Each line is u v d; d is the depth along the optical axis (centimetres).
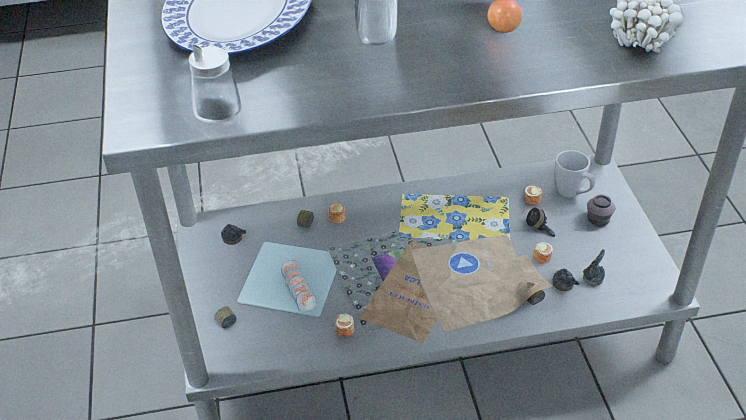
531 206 232.9
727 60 159.6
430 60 162.2
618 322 205.8
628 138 285.9
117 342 232.8
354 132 152.3
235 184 275.4
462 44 165.6
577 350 226.9
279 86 157.8
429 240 225.0
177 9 172.2
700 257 196.8
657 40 161.2
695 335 229.2
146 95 156.9
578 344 228.4
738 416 211.8
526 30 168.3
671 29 158.4
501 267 217.5
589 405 215.2
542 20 170.6
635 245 221.9
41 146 291.2
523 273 215.9
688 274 201.0
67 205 270.7
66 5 353.7
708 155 279.0
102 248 257.3
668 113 294.8
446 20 171.5
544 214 224.9
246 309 210.7
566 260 219.0
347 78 158.9
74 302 243.0
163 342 232.4
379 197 236.9
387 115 151.3
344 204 235.4
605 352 226.2
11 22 345.9
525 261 218.9
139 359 228.7
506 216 230.2
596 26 168.6
